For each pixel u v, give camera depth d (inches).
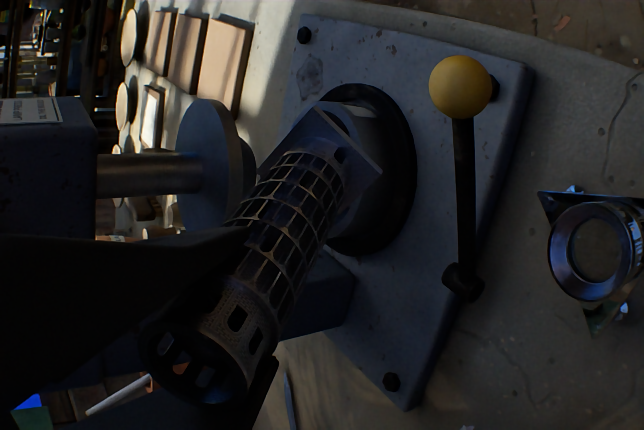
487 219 11.16
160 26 29.52
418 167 12.39
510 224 10.92
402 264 13.12
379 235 13.34
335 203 6.49
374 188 12.49
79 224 8.66
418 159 12.37
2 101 8.69
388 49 12.87
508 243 11.00
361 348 14.80
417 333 12.80
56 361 2.20
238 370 3.84
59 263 2.32
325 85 15.31
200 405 4.28
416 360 12.88
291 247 5.19
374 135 12.57
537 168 10.19
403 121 12.46
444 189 11.74
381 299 13.91
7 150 7.19
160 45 29.51
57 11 161.83
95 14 67.34
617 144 8.48
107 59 141.79
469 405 12.14
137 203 31.25
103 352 10.42
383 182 12.62
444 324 12.19
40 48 173.64
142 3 35.05
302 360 18.81
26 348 2.01
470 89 7.15
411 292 12.91
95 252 2.61
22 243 2.10
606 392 8.79
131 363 11.04
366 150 12.22
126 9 169.20
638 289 8.24
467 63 7.19
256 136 20.48
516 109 9.98
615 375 8.63
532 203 10.38
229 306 4.10
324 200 6.52
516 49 10.26
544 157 10.01
